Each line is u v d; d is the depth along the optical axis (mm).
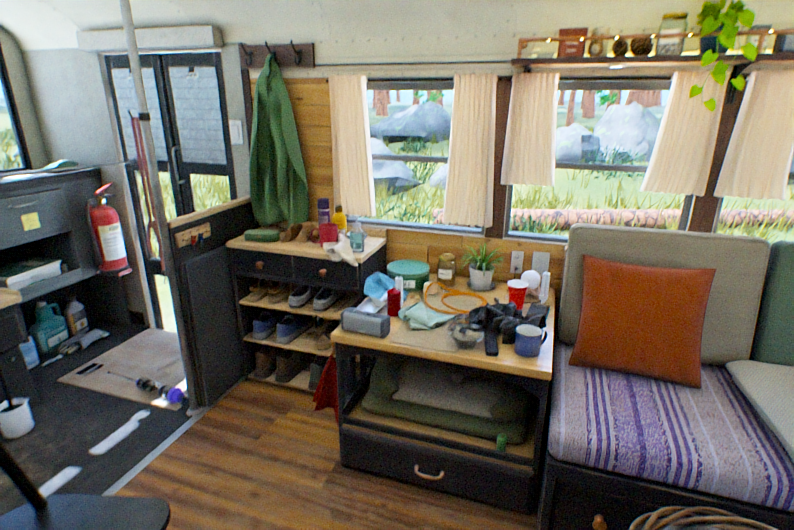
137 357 2607
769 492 1216
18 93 2582
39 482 1763
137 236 2779
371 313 1622
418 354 1544
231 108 2267
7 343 2022
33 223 2342
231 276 2249
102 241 2584
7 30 2494
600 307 1645
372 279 1987
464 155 1942
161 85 2377
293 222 2242
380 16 1881
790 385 1472
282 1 1912
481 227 2077
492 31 1794
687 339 1548
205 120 2353
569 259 1784
